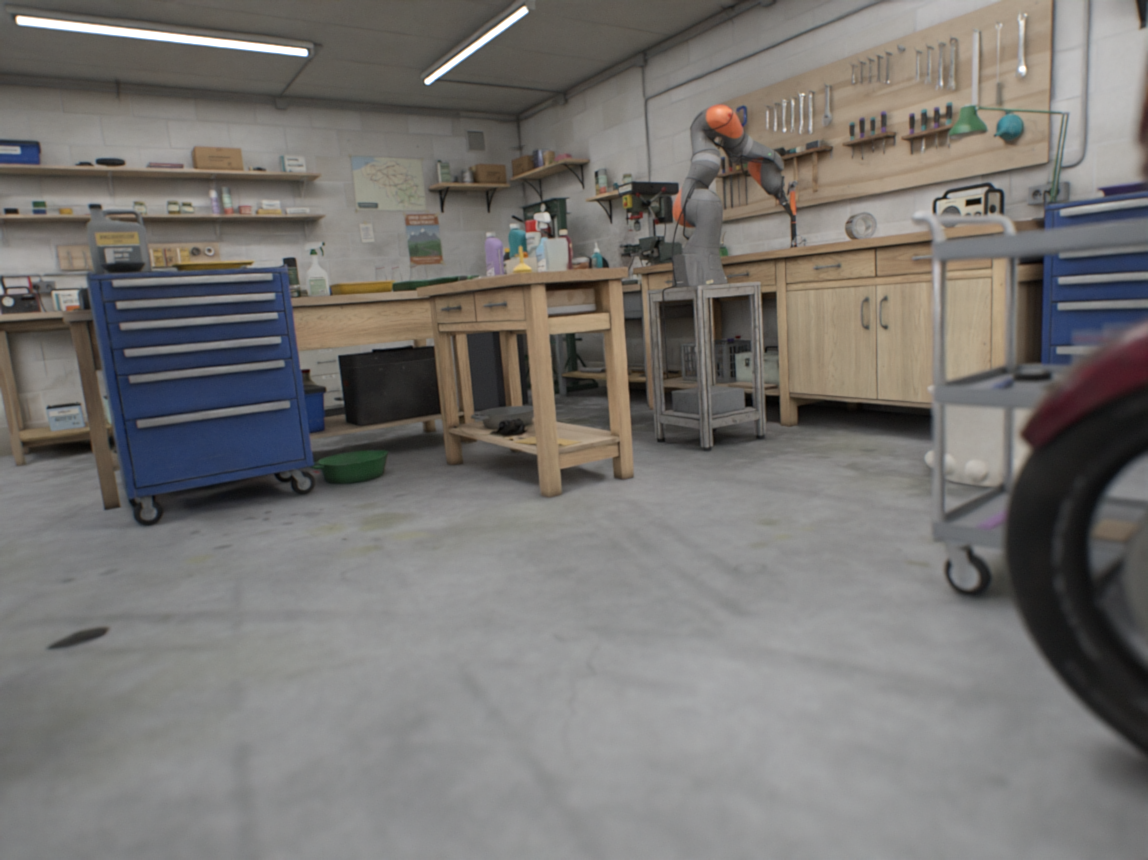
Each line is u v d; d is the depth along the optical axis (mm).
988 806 1025
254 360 2968
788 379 3814
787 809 1050
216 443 2919
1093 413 1006
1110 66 3007
